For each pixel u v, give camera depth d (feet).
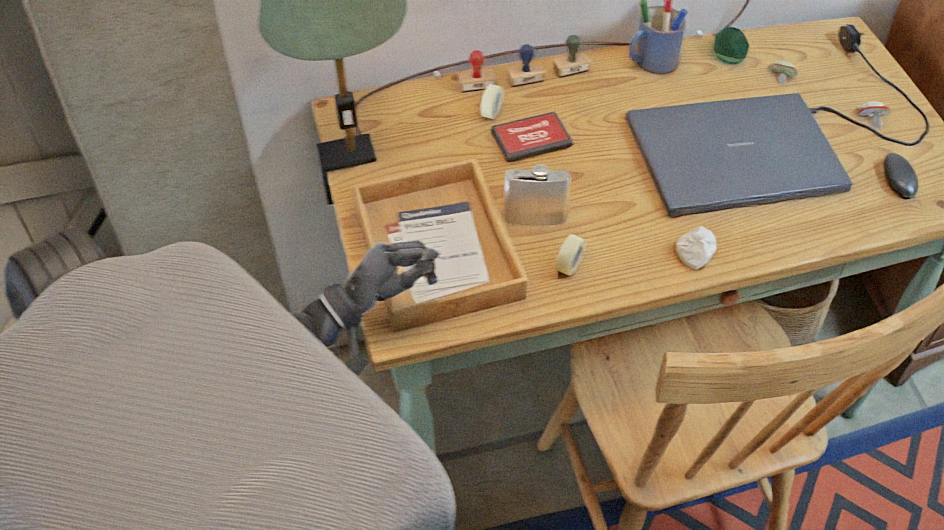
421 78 5.342
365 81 5.338
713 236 4.446
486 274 4.440
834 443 6.520
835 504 6.227
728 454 4.899
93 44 4.626
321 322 3.944
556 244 4.577
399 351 4.234
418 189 4.772
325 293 3.971
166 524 2.251
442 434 6.717
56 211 6.630
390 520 2.386
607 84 5.276
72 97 4.849
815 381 3.596
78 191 6.867
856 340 3.466
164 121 5.169
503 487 6.457
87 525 2.219
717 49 5.469
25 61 5.833
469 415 6.804
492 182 4.833
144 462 2.368
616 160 4.909
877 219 4.634
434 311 4.256
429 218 4.661
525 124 5.016
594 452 6.594
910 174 4.684
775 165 4.767
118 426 2.435
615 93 5.228
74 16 4.456
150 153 5.322
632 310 4.400
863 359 3.575
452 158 4.943
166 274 2.843
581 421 6.759
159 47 4.768
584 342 5.375
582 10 5.298
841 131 5.034
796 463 4.848
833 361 3.496
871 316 7.206
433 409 6.842
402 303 4.367
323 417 2.538
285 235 6.177
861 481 6.320
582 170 4.870
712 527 6.182
